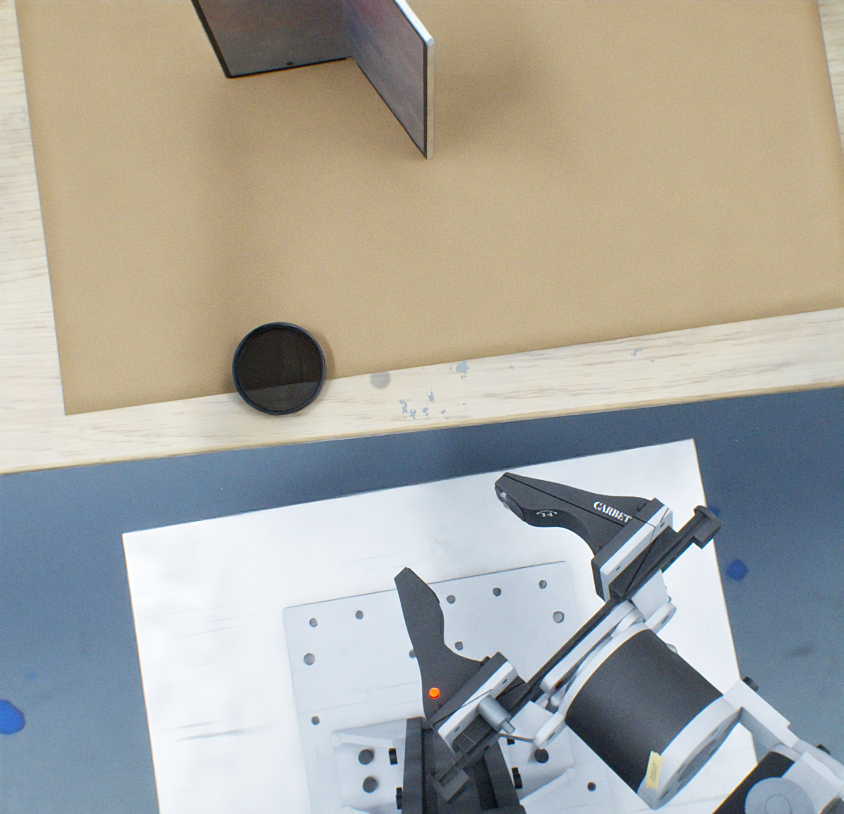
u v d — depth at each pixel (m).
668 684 0.485
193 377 0.636
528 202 0.643
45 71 0.650
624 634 0.500
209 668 0.886
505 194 0.643
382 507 0.896
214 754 0.880
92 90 0.649
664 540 0.532
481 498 0.897
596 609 0.889
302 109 0.648
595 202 0.643
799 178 0.645
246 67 0.637
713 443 1.373
